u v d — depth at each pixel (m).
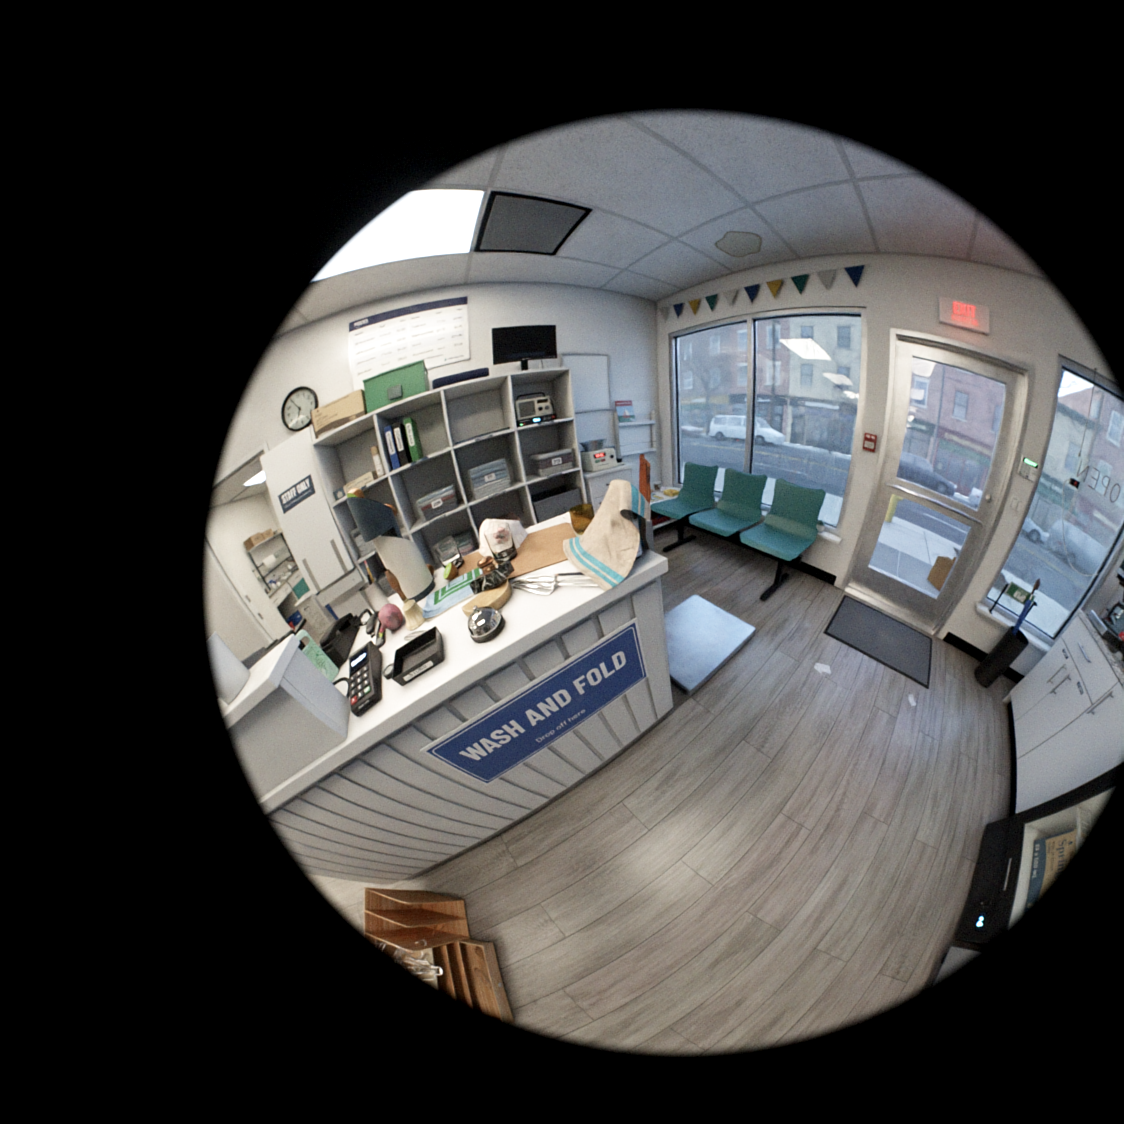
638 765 0.966
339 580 0.678
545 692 0.524
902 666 1.270
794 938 0.258
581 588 0.539
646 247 0.759
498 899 0.316
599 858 0.590
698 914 0.404
